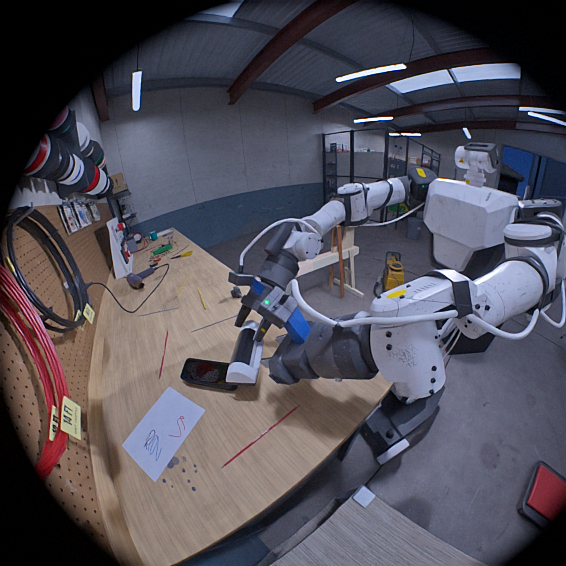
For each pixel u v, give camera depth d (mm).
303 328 288
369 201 581
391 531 265
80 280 425
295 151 4237
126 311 676
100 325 603
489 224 364
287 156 4180
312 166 4801
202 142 2805
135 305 773
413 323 178
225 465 311
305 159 4546
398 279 2081
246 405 426
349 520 298
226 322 660
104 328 633
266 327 463
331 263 1982
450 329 633
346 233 1943
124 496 212
